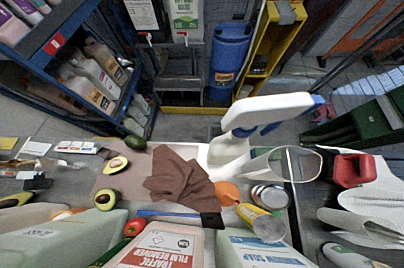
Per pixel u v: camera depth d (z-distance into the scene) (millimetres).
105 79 742
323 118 1199
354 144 878
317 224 291
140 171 349
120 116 840
